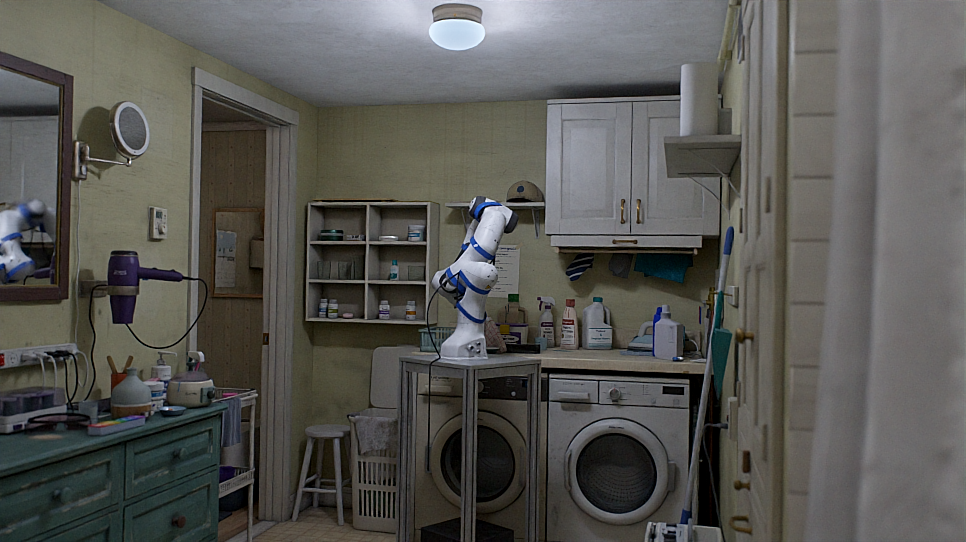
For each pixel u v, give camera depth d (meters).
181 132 3.338
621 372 3.718
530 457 3.344
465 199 4.387
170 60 3.259
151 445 2.447
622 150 3.887
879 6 0.867
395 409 4.386
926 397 0.754
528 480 3.340
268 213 4.274
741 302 2.249
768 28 1.727
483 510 3.654
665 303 4.143
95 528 2.215
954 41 0.749
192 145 3.399
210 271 5.101
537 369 3.350
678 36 3.144
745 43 2.234
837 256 0.882
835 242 0.906
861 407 0.865
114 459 2.286
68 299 2.732
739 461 2.243
